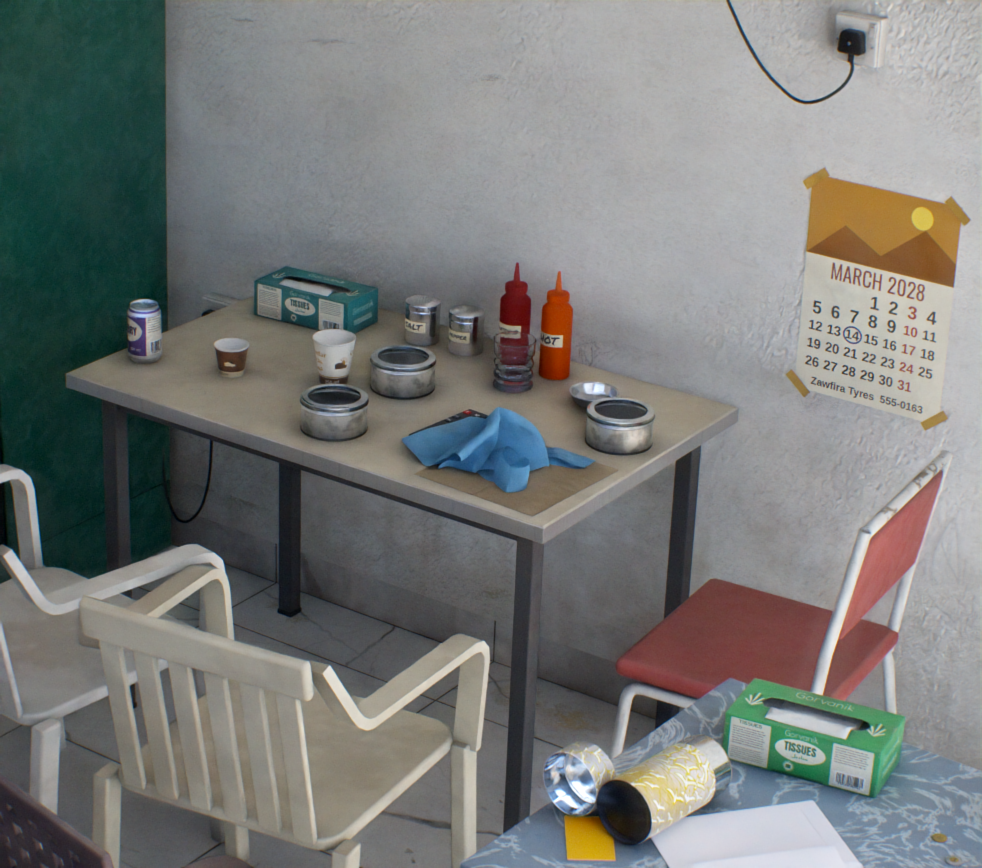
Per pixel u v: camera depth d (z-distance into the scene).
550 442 4.373
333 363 4.554
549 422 4.459
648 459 4.317
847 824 3.204
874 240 4.312
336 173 4.991
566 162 4.650
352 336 4.588
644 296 4.643
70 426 5.146
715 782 3.197
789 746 3.299
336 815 3.779
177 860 4.404
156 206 5.199
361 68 4.867
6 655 3.966
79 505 5.238
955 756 4.553
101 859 2.900
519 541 4.143
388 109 4.860
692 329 4.602
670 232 4.562
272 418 4.431
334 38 4.883
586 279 4.709
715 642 4.260
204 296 5.275
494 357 4.753
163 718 3.727
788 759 3.307
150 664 3.670
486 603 5.120
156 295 5.277
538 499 4.141
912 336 4.328
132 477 5.369
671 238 4.565
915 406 4.369
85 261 5.051
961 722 4.522
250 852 4.440
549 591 5.010
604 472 4.256
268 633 5.242
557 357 4.630
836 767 3.276
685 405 4.558
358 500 5.241
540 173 4.694
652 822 3.099
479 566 5.099
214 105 5.128
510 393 4.583
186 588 4.016
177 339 4.785
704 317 4.578
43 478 5.115
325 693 3.572
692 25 4.392
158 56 5.075
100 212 5.050
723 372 4.592
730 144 4.425
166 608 3.963
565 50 4.570
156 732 3.751
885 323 4.352
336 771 3.903
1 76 4.695
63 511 5.198
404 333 4.858
